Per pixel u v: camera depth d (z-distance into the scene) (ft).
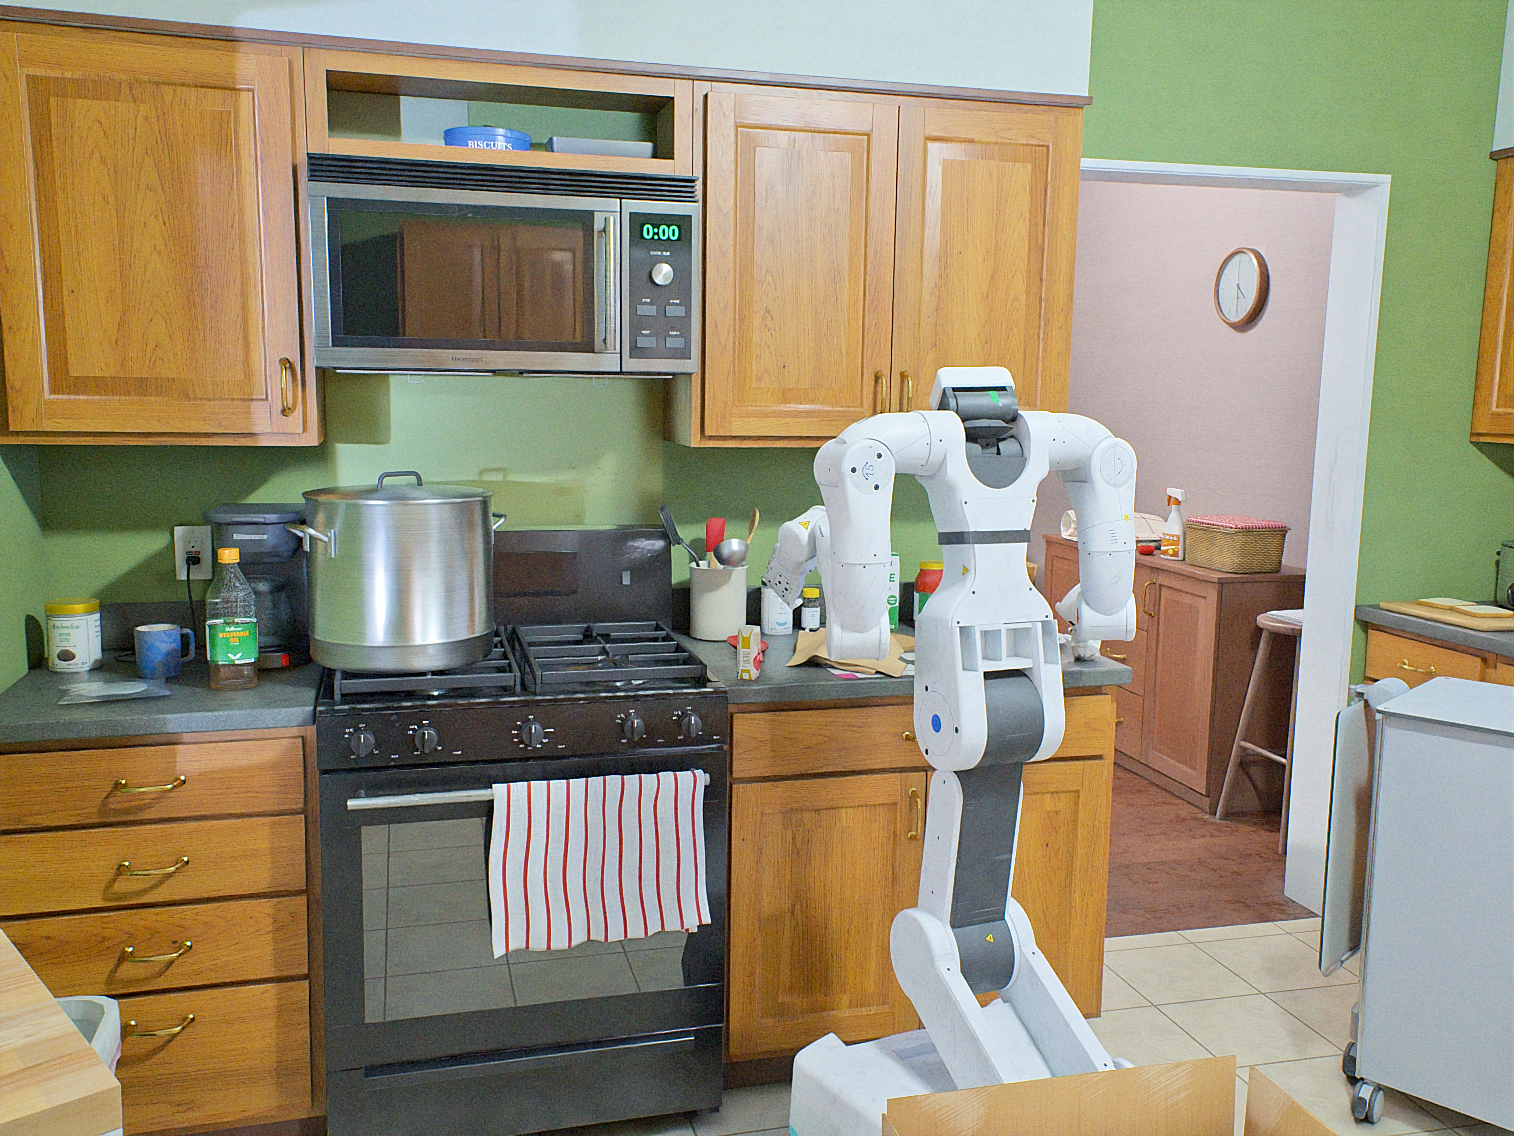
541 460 10.156
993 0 9.490
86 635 8.785
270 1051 8.246
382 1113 8.222
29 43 7.974
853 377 9.607
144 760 7.818
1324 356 12.465
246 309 8.483
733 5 9.020
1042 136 9.712
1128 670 9.372
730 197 9.176
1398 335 12.009
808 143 9.281
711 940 8.608
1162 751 16.451
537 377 10.062
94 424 8.339
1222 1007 10.803
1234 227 17.330
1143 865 13.925
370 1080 8.060
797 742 8.879
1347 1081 9.719
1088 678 9.297
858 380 9.629
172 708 7.864
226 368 8.492
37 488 9.222
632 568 10.052
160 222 8.282
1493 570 12.639
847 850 9.089
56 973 7.858
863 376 9.615
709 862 8.530
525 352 8.754
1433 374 12.163
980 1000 9.521
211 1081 8.178
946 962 7.128
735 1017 9.037
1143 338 19.455
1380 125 11.662
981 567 6.899
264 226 8.433
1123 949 11.855
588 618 9.987
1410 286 11.970
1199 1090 5.409
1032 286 9.872
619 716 8.272
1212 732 15.489
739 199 9.220
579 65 8.784
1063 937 9.650
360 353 8.486
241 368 8.515
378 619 8.106
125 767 7.796
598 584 9.991
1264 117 11.362
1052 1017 7.089
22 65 7.980
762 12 9.077
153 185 8.245
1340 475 12.286
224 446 9.564
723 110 9.082
